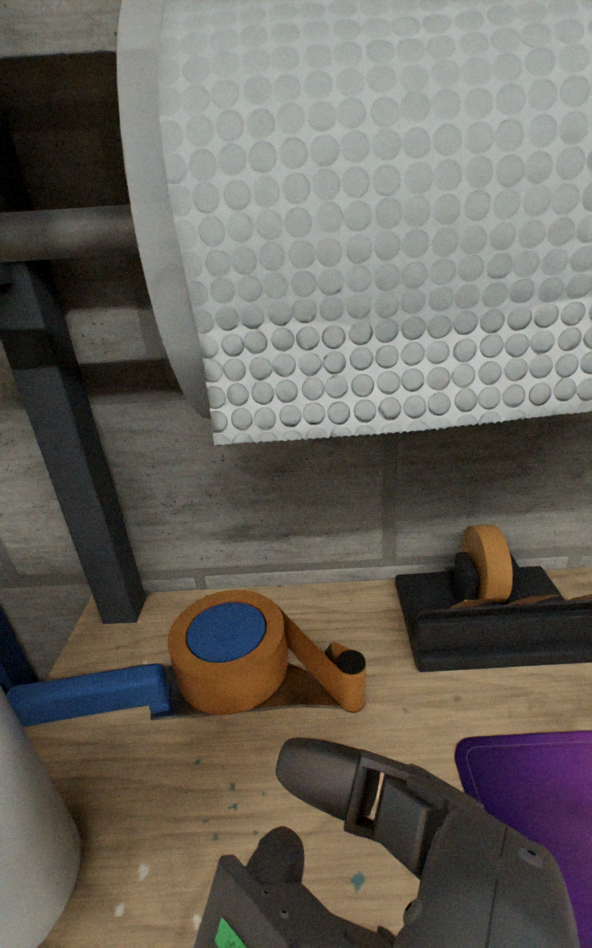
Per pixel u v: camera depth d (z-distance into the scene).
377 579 0.574
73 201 0.385
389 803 0.172
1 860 0.237
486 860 0.121
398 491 0.517
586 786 0.350
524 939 0.100
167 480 0.507
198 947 0.129
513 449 0.496
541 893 0.113
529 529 0.543
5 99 0.353
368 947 0.168
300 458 0.497
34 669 0.640
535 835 0.324
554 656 0.436
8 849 0.240
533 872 0.121
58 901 0.277
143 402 0.466
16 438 0.481
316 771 0.185
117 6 0.330
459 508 0.528
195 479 0.507
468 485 0.515
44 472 0.500
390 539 0.549
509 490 0.519
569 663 0.441
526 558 0.565
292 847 0.162
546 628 0.433
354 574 0.570
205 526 0.535
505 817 0.335
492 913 0.105
